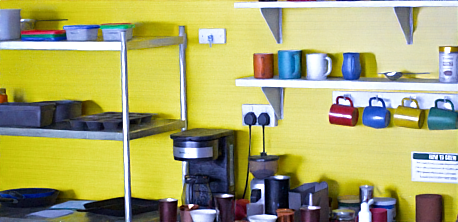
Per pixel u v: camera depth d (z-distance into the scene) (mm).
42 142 5815
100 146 5676
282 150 5274
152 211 5399
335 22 5112
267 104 5279
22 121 5309
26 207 5537
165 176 5540
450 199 4968
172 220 4987
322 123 5181
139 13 5518
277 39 5209
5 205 5564
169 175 5530
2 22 5571
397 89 4811
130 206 5062
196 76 5422
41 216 5318
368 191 4922
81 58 5675
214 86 5388
